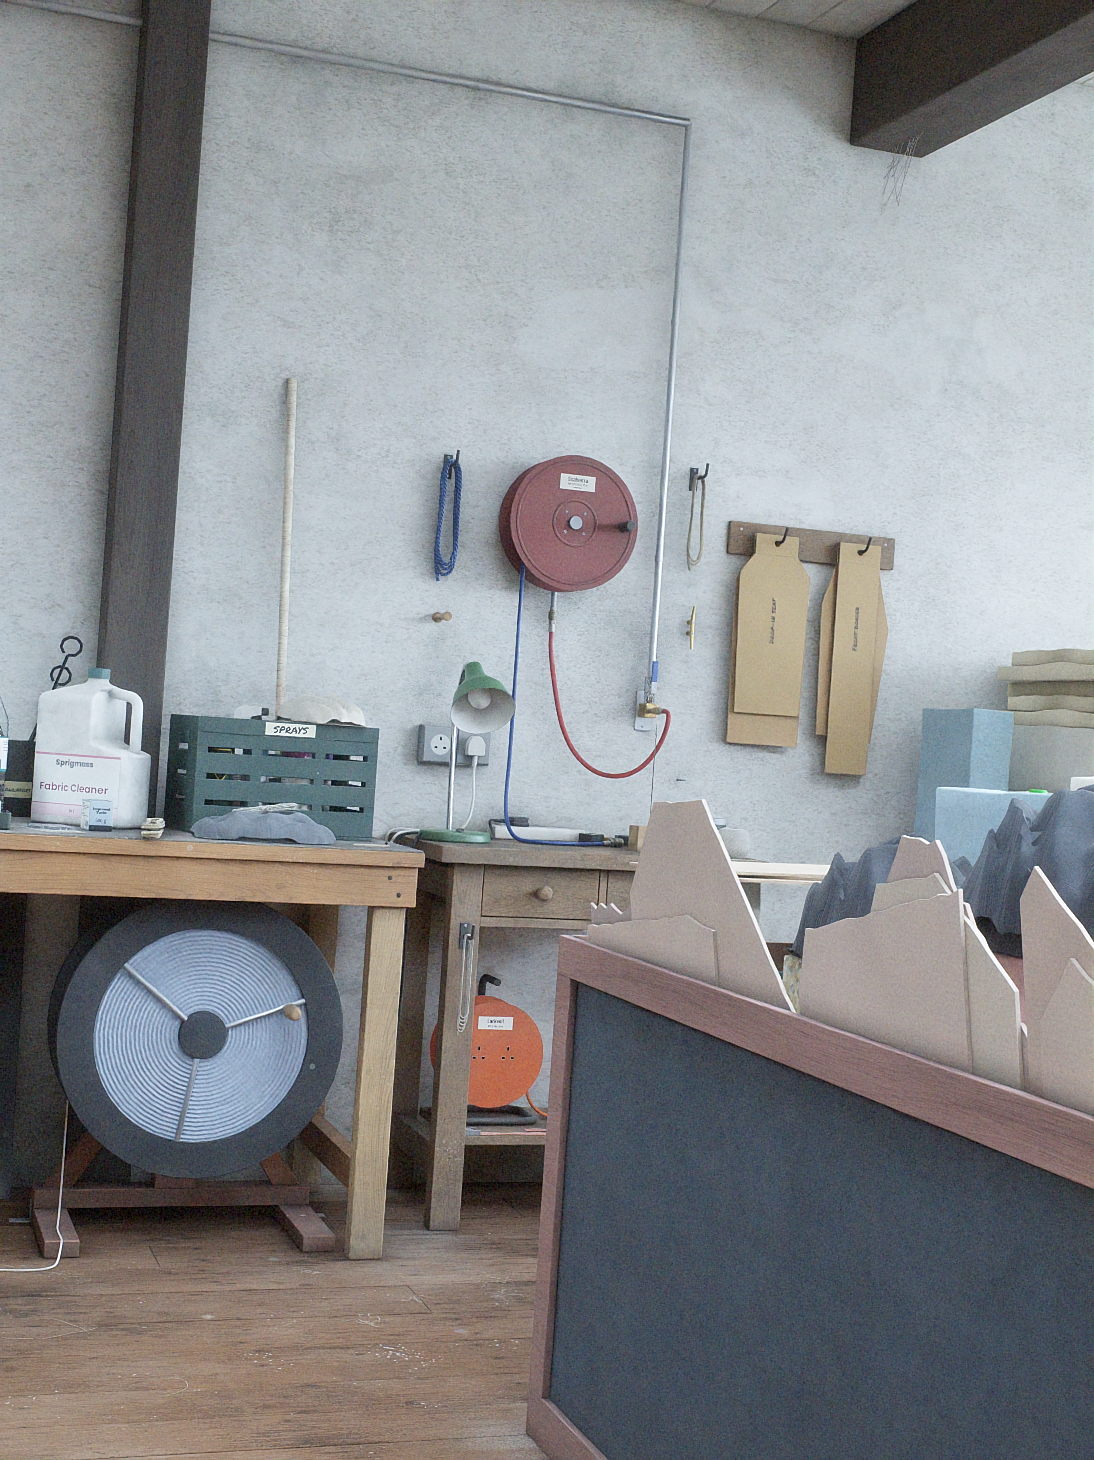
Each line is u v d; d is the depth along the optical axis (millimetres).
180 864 3936
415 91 4769
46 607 4507
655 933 2819
